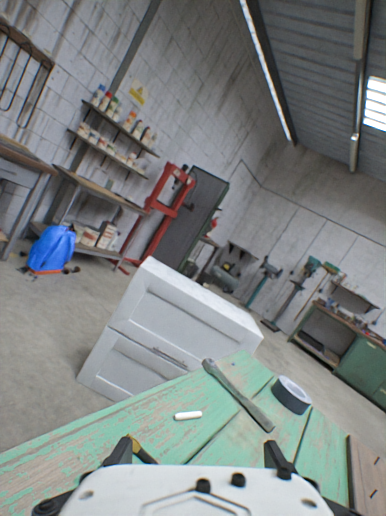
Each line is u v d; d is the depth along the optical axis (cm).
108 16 260.1
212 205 433.3
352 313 563.3
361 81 355.9
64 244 263.3
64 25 239.7
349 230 582.9
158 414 58.5
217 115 436.5
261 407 85.0
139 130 331.0
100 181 346.4
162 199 446.9
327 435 92.3
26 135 261.7
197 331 159.9
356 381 493.9
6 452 36.9
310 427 90.7
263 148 592.0
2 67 224.9
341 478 74.3
